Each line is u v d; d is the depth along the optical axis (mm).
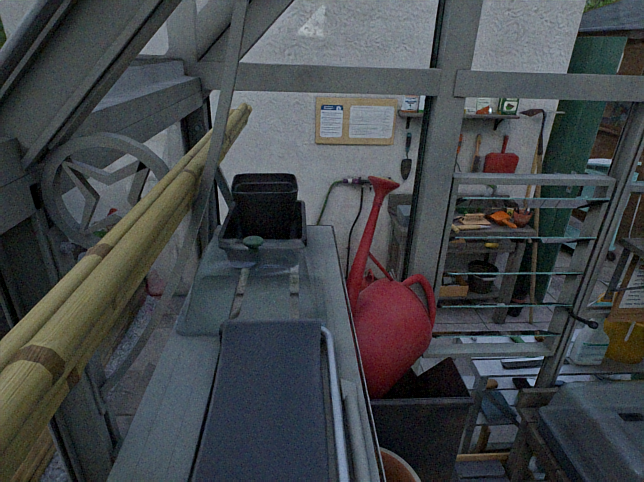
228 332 577
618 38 2478
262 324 584
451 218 1045
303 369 526
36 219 317
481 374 1389
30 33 261
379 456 441
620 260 1123
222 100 296
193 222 336
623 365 1452
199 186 356
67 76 278
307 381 512
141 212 242
